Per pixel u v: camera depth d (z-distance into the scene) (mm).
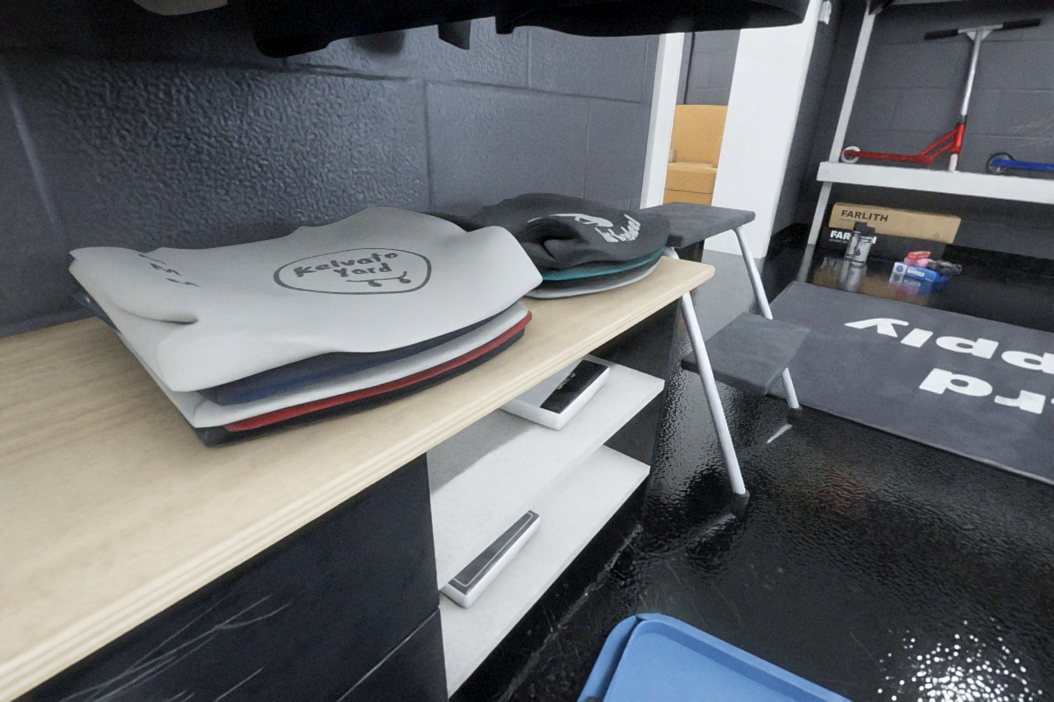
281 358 258
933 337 1609
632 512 851
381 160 662
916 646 625
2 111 372
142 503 234
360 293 338
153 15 429
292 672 295
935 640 632
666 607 680
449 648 541
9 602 181
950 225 2497
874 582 719
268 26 366
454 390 345
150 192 468
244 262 416
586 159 1054
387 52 622
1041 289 2222
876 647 625
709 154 3147
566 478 814
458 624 569
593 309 504
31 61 376
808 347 1506
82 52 399
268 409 265
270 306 273
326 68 568
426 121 701
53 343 399
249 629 261
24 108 382
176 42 449
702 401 1205
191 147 485
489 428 639
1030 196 2192
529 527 676
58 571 196
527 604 599
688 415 1145
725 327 1042
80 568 198
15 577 192
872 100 2710
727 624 656
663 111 1229
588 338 439
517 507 507
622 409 689
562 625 652
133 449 273
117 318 301
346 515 294
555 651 618
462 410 324
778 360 897
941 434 1075
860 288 2137
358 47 590
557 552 671
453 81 718
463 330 353
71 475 250
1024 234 2477
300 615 287
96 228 443
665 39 1140
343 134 609
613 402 706
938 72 2491
